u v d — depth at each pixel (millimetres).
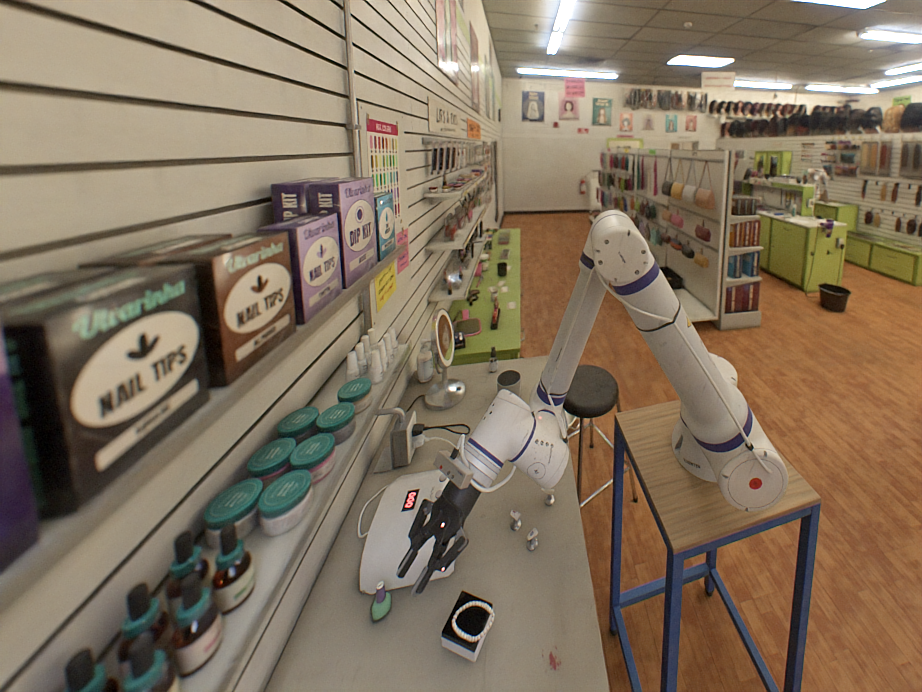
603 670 597
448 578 720
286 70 639
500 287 2381
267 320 414
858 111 5755
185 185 445
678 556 777
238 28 531
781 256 4555
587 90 8797
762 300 4001
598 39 5335
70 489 233
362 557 704
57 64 322
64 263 326
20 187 298
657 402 2374
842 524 1617
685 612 1302
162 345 294
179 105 450
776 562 1464
